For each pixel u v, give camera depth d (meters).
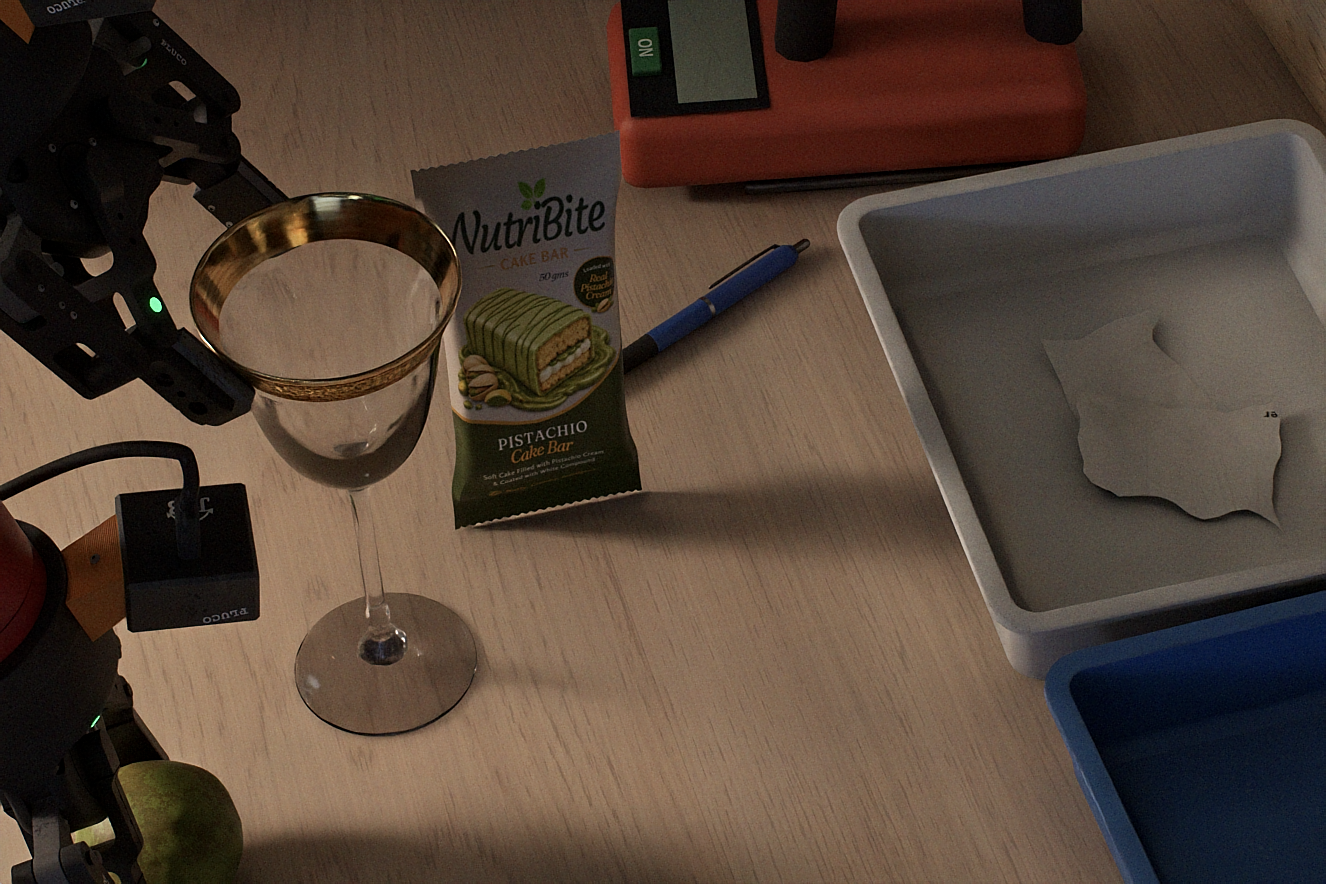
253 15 1.503
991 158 1.382
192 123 1.078
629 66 1.385
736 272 1.365
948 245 1.336
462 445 1.234
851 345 1.331
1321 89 1.404
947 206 1.323
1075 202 1.336
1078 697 1.148
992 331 1.327
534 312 1.185
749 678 1.209
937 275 1.344
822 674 1.209
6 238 1.015
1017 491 1.264
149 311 1.036
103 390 1.030
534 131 1.435
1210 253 1.353
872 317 1.273
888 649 1.216
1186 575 1.229
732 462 1.288
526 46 1.477
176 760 1.195
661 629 1.228
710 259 1.371
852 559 1.248
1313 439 1.275
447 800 1.176
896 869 1.145
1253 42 1.454
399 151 1.430
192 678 1.223
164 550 1.003
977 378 1.308
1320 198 1.324
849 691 1.203
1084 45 1.458
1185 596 1.162
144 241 1.038
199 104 1.106
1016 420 1.291
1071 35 1.382
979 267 1.346
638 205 1.397
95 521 1.282
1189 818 1.149
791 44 1.378
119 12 0.969
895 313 1.337
